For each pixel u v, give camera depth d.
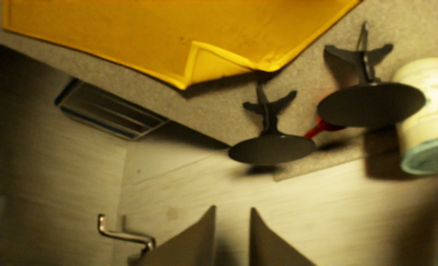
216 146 0.940
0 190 0.983
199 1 0.357
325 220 0.644
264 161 0.516
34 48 0.429
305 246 0.656
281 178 0.737
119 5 0.363
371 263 0.548
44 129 1.151
